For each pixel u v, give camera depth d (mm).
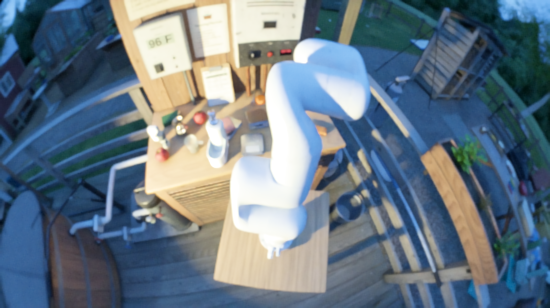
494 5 11709
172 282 1197
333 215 1566
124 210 1424
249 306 1187
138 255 1252
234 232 664
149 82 786
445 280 711
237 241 648
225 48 803
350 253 1457
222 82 934
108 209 924
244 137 881
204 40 725
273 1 568
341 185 1783
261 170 335
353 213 1568
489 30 1174
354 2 813
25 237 368
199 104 1002
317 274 609
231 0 546
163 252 1310
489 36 1471
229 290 1236
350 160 1646
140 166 1687
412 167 1986
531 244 644
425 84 2955
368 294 1272
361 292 1282
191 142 864
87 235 993
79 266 693
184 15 582
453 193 652
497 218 1623
